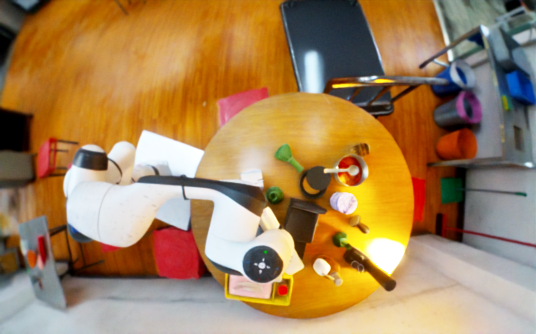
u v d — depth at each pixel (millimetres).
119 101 975
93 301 755
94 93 812
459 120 1490
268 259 333
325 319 942
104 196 212
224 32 1141
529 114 1055
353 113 810
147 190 261
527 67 870
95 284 973
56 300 451
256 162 748
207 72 1194
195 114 1242
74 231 198
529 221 1226
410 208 958
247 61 1263
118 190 234
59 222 864
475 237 1816
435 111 1706
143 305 900
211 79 1217
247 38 1212
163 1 787
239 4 1093
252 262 325
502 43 781
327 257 831
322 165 817
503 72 927
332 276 773
